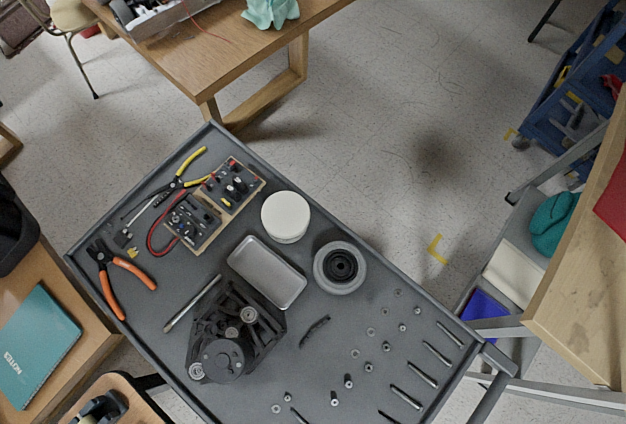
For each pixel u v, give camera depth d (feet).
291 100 5.538
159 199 2.228
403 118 5.495
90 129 5.234
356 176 5.070
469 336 1.996
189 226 1.969
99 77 5.649
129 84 5.592
